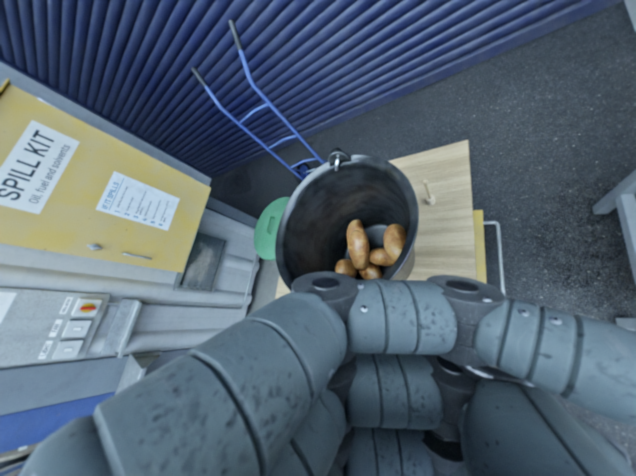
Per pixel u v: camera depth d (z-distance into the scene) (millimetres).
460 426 76
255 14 1425
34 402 985
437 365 86
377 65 1604
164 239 1149
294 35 1510
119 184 1001
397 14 1305
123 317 1242
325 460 63
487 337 65
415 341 69
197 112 2386
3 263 943
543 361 56
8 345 927
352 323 70
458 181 518
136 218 1051
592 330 54
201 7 1434
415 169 597
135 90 2225
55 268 1063
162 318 1437
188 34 1614
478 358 70
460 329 70
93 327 1141
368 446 89
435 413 76
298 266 465
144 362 1248
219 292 1753
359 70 1663
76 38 1789
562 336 55
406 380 81
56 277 1047
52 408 1026
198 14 1477
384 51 1509
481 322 67
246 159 3096
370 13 1323
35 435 984
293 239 492
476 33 1330
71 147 880
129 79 2103
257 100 2093
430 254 505
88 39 1782
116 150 995
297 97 1988
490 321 65
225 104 2207
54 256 1061
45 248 820
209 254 1668
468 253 460
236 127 2518
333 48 1545
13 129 766
